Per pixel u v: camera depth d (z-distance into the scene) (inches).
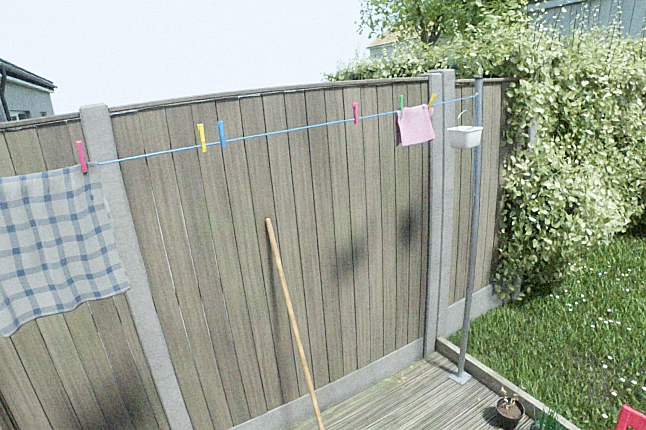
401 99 53.16
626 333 94.64
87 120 47.67
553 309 110.05
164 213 56.95
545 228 99.46
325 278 75.48
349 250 76.89
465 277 101.33
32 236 28.20
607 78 114.42
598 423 70.15
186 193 57.93
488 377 83.33
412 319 92.53
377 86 70.75
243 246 65.11
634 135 132.46
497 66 91.76
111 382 58.49
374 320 85.74
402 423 77.30
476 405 79.20
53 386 53.89
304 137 65.77
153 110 52.53
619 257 133.29
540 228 93.53
